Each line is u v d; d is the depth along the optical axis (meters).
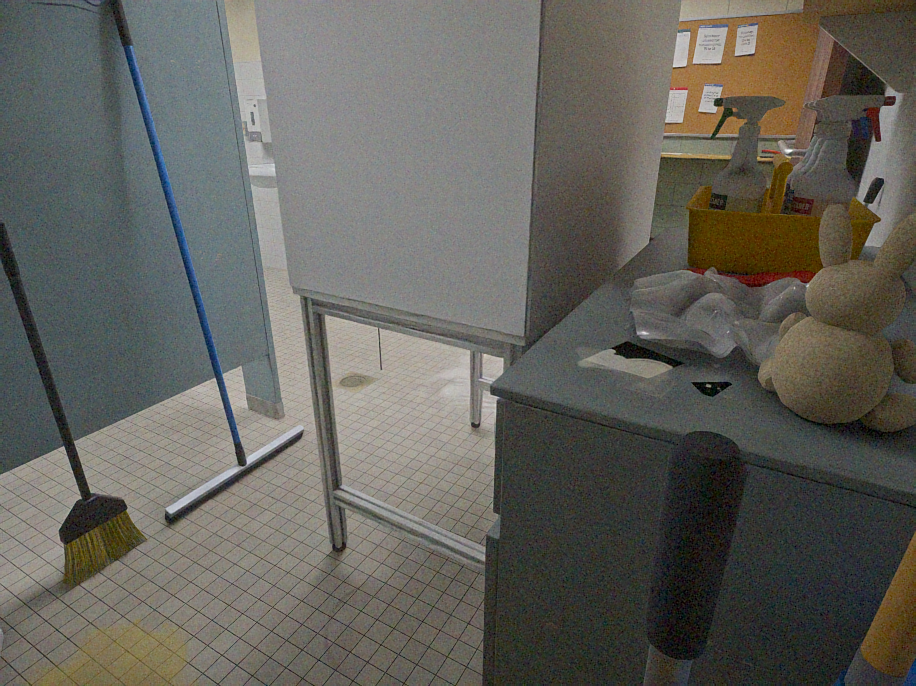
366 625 1.331
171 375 1.765
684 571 0.257
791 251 0.912
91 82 1.405
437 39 0.863
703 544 0.248
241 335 1.980
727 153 4.587
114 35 1.430
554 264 0.999
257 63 3.825
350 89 0.982
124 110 1.487
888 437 0.474
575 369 0.600
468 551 1.263
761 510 0.468
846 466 0.434
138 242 1.589
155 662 1.239
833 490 0.433
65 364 1.480
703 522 0.243
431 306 1.050
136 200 1.561
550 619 0.639
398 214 1.018
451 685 1.191
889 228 1.142
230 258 1.876
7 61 1.248
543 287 0.975
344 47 0.959
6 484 1.837
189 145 1.669
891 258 0.435
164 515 1.696
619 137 1.175
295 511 1.714
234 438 1.816
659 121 1.440
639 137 1.308
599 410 0.516
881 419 0.464
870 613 0.452
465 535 1.617
